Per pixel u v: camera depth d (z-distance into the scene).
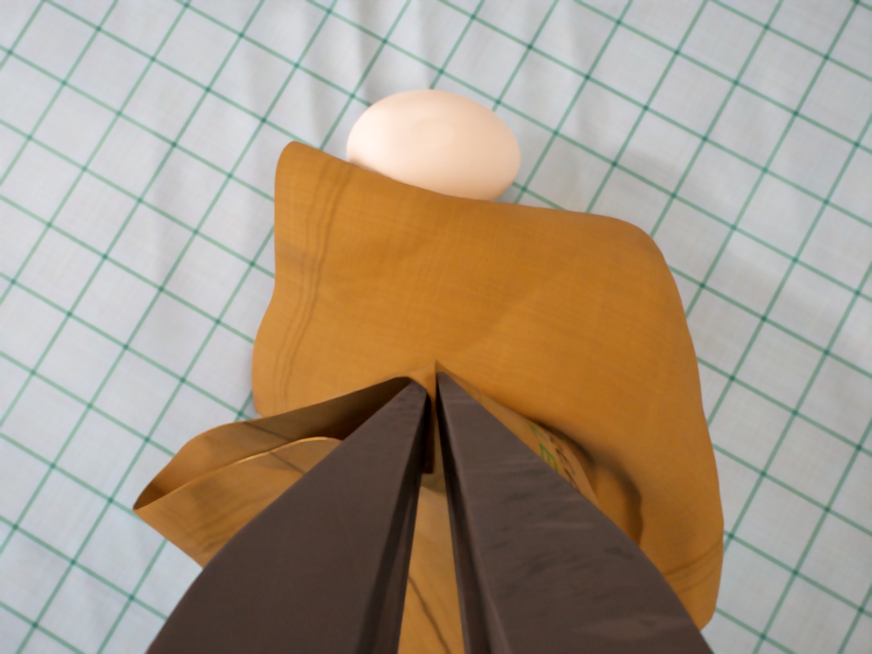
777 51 0.240
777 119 0.237
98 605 0.226
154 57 0.244
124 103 0.243
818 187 0.235
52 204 0.240
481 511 0.079
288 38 0.244
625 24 0.242
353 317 0.189
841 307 0.230
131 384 0.233
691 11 0.242
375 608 0.070
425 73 0.242
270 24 0.245
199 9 0.246
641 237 0.211
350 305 0.189
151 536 0.228
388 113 0.199
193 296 0.235
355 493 0.083
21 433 0.232
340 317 0.191
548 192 0.236
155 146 0.241
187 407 0.232
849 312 0.230
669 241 0.234
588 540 0.073
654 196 0.236
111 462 0.230
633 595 0.065
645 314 0.196
